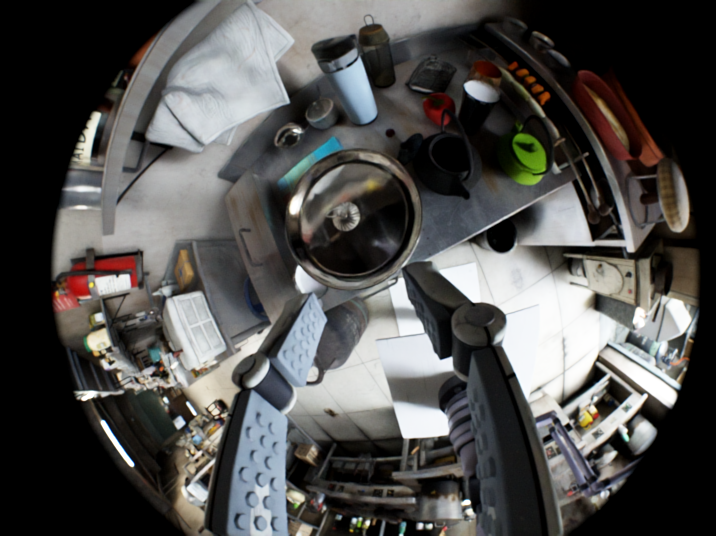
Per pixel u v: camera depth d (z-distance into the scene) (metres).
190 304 0.501
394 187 0.213
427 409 0.512
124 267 0.244
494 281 1.106
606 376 0.636
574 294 0.935
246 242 0.414
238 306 0.734
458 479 0.611
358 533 0.599
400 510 0.678
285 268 0.393
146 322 0.716
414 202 0.208
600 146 0.155
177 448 1.957
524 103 0.262
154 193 0.258
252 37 0.074
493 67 0.191
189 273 0.541
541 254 0.988
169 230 0.424
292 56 0.204
